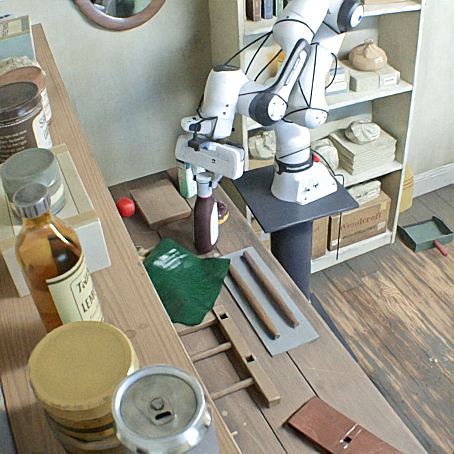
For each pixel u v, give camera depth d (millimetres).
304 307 1460
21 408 496
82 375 406
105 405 391
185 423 328
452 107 3033
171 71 2145
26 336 570
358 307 2622
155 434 321
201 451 338
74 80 1969
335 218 2683
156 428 325
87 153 861
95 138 2148
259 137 2359
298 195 1877
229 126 1453
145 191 1804
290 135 1776
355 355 2385
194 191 1831
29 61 1035
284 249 2025
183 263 1568
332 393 1247
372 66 2332
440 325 2517
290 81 1436
